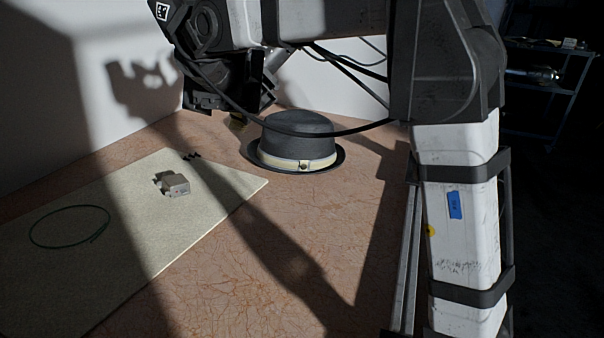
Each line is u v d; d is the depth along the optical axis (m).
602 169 2.893
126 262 0.627
